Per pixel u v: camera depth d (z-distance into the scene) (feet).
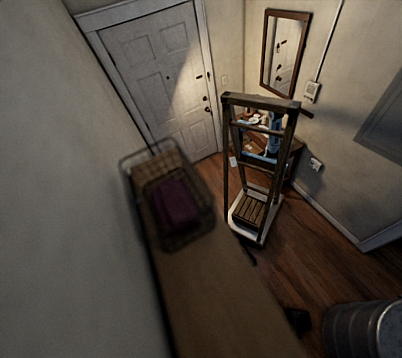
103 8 4.711
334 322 4.703
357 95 4.252
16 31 1.356
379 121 4.027
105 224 1.187
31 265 0.611
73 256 0.795
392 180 4.423
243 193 7.361
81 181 1.159
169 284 1.422
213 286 1.360
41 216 0.738
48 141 1.033
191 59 6.516
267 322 1.184
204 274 1.422
